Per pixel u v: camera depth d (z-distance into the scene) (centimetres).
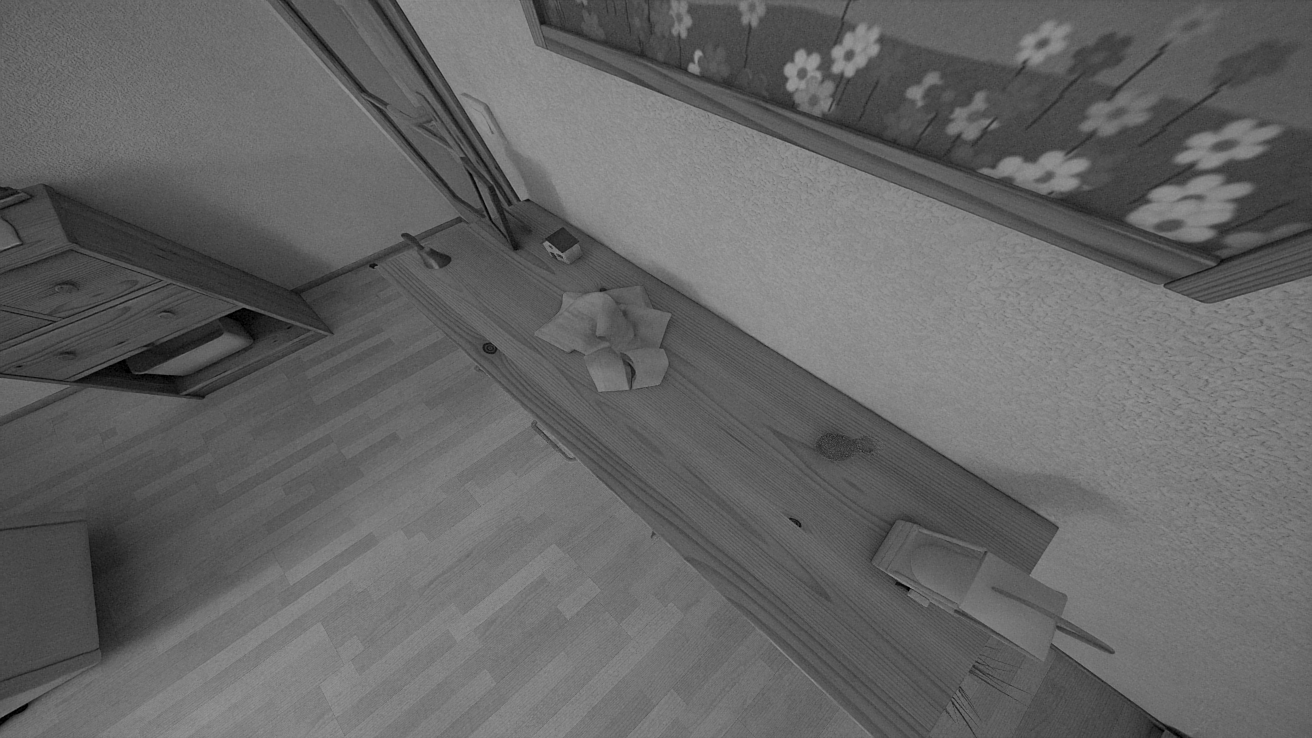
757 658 103.8
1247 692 52.1
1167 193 17.0
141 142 112.4
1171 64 14.2
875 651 42.6
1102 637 72.4
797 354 60.1
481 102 61.6
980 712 97.3
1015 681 100.4
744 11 22.7
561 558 117.7
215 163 126.1
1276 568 31.5
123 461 136.7
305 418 144.6
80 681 103.5
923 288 32.3
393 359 158.5
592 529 122.0
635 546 119.2
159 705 100.6
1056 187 19.5
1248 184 15.3
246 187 136.2
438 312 70.3
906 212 27.6
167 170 120.4
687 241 53.9
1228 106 14.1
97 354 115.5
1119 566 47.6
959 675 41.4
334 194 156.1
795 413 58.3
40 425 144.9
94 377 123.7
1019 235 23.8
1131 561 44.9
